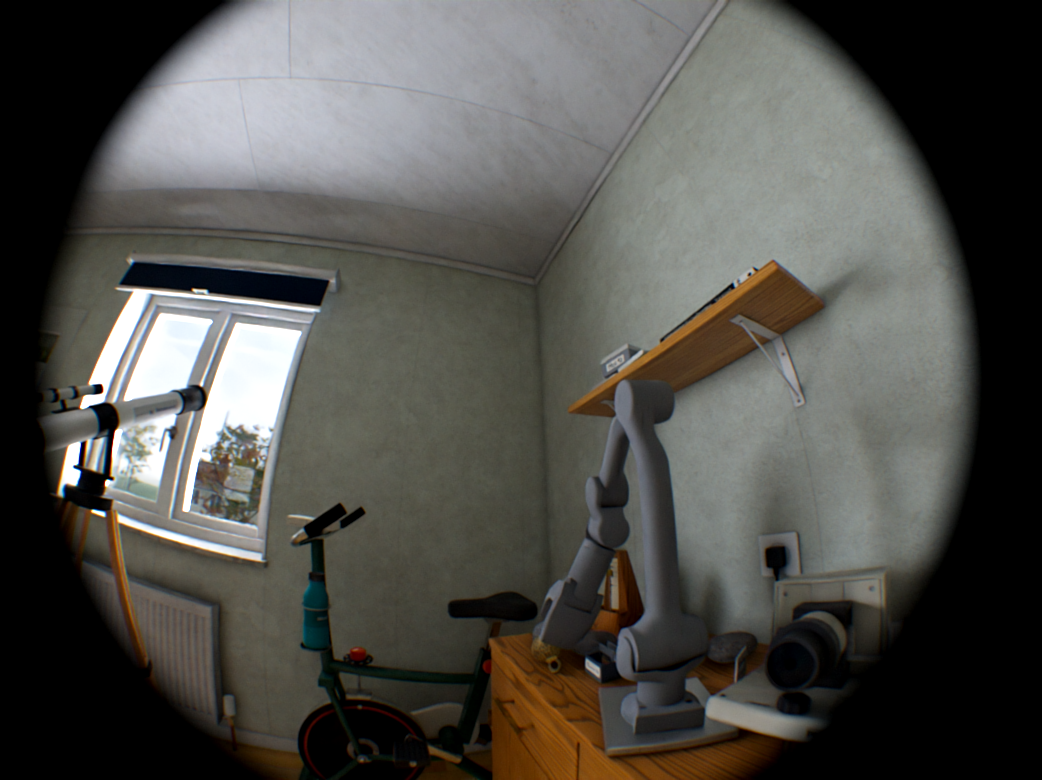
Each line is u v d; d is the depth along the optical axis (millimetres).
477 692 715
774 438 492
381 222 1492
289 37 598
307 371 1263
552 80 873
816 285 424
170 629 575
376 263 1609
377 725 583
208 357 1227
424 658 948
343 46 685
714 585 537
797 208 448
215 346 1263
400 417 1331
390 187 1303
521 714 399
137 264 1003
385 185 1290
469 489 1304
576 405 870
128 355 1028
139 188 911
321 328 1362
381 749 543
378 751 535
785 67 382
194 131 791
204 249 1271
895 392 280
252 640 749
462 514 1250
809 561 362
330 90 832
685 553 640
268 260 1393
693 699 245
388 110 956
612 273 1132
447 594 1092
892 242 273
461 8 623
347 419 1248
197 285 1116
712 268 684
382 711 605
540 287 1849
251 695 638
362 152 1115
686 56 678
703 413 679
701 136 690
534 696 370
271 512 990
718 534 568
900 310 273
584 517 1087
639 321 958
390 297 1553
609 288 1144
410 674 693
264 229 1412
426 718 681
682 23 598
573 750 251
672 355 590
